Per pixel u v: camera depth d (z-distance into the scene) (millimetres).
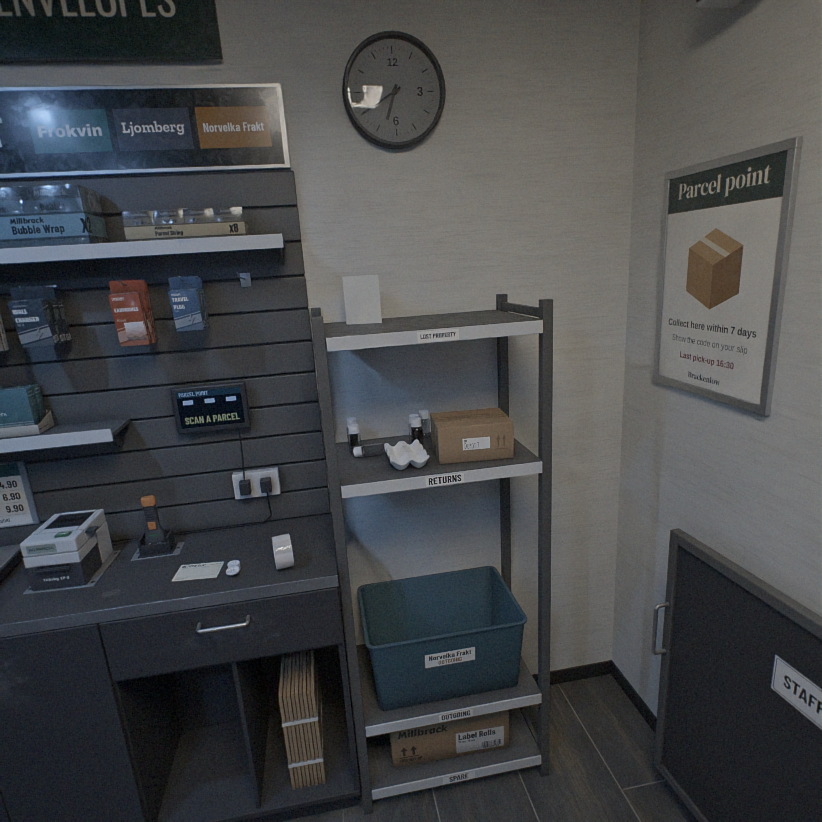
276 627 1499
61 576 1499
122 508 1741
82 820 1546
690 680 1526
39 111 1436
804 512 1263
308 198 1627
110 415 1664
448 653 1687
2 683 1404
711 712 1459
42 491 1697
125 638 1431
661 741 1679
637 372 1869
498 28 1601
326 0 1509
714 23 1375
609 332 1901
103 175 1513
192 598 1437
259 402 1732
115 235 1544
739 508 1464
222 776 1792
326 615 1516
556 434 1965
